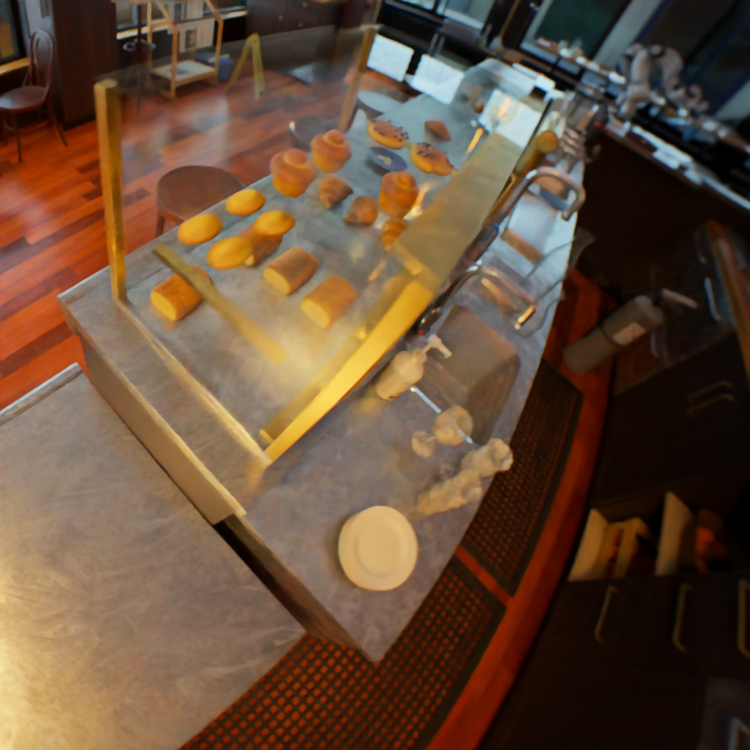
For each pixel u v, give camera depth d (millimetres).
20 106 2680
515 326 897
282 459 582
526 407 1580
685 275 1276
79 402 956
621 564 867
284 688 1048
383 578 554
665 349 1187
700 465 735
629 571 887
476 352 964
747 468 586
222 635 633
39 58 2890
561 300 2001
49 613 672
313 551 636
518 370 817
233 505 567
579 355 1615
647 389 1202
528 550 1172
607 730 492
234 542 834
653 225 1560
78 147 3092
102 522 785
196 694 566
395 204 561
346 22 3318
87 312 769
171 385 671
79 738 522
